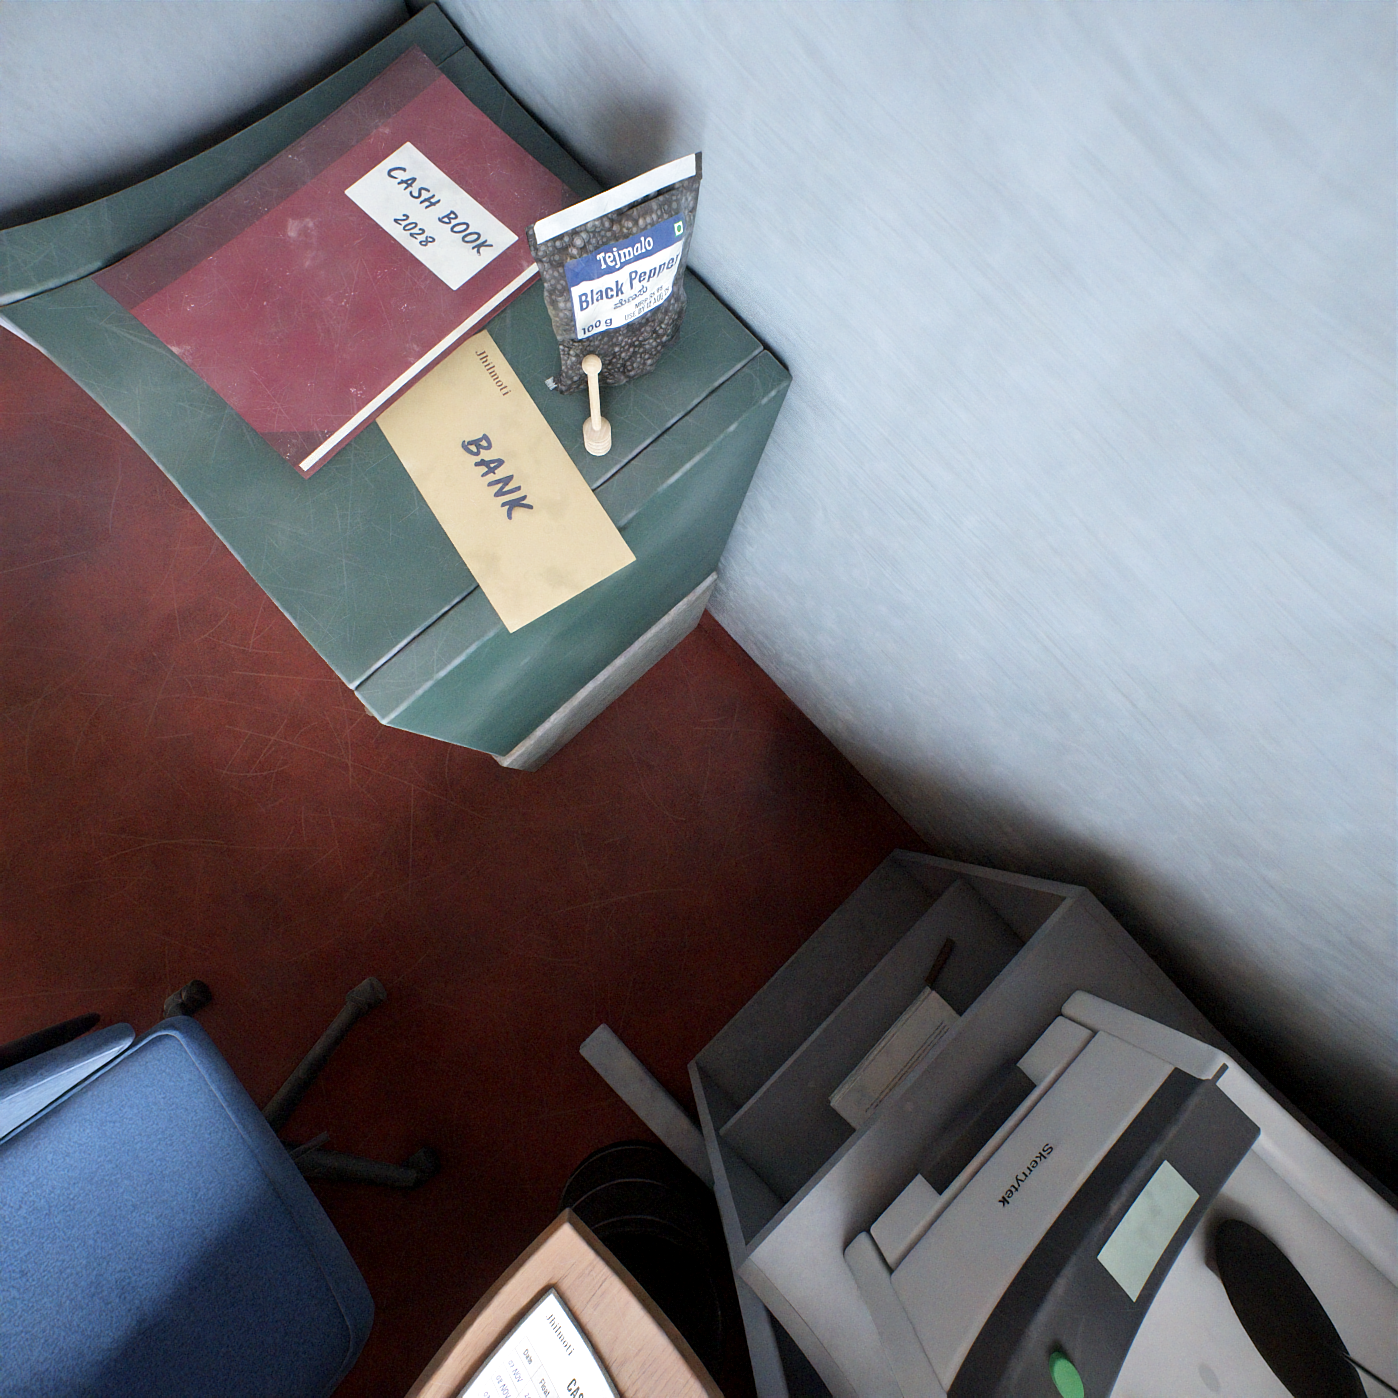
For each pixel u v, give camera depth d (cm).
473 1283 123.1
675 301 51.9
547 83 57.1
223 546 137.0
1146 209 31.0
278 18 60.3
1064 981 78.2
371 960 129.1
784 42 38.6
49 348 53.6
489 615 53.9
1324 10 26.2
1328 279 28.9
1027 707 69.7
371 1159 118.0
